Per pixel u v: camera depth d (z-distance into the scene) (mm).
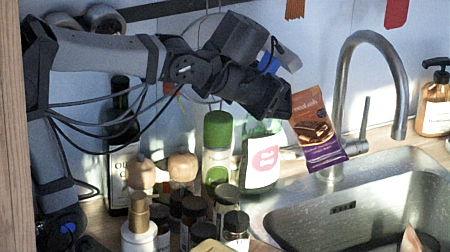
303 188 1849
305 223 1844
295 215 1822
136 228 1473
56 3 1568
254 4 1754
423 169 1923
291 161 1929
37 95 1392
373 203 1908
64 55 1385
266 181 1814
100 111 1711
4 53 911
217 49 1508
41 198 1498
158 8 1658
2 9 888
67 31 1416
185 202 1622
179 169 1647
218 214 1660
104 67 1421
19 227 1017
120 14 1629
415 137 2026
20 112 950
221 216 1659
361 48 1929
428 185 1930
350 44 1711
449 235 1914
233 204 1649
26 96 1385
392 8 1828
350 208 1883
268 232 1804
